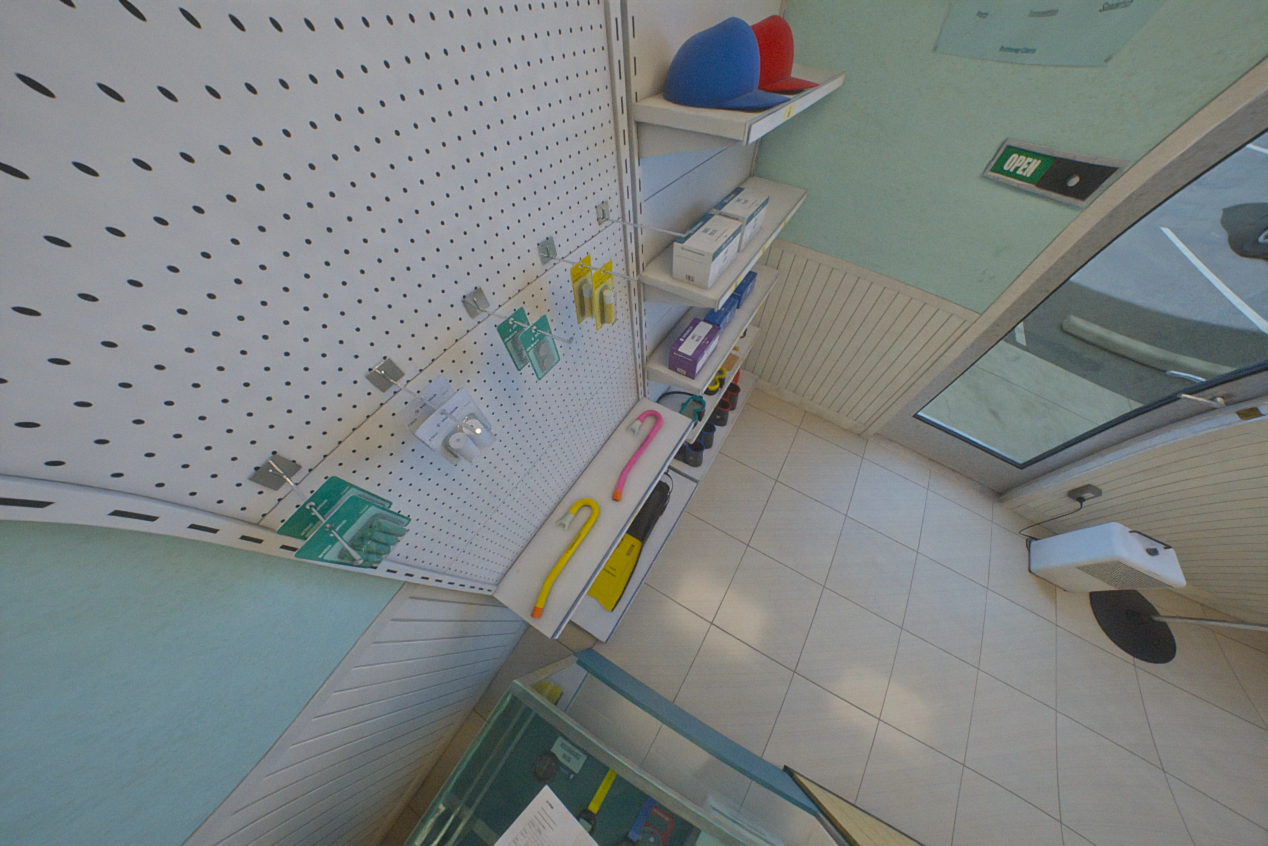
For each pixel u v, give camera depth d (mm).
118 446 227
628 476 1134
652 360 1178
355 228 305
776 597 1579
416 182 332
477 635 1094
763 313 1738
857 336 1551
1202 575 1407
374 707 744
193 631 353
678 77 498
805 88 595
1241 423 948
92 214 185
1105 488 1361
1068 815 1120
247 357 274
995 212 917
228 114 205
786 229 1337
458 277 437
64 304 189
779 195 1122
